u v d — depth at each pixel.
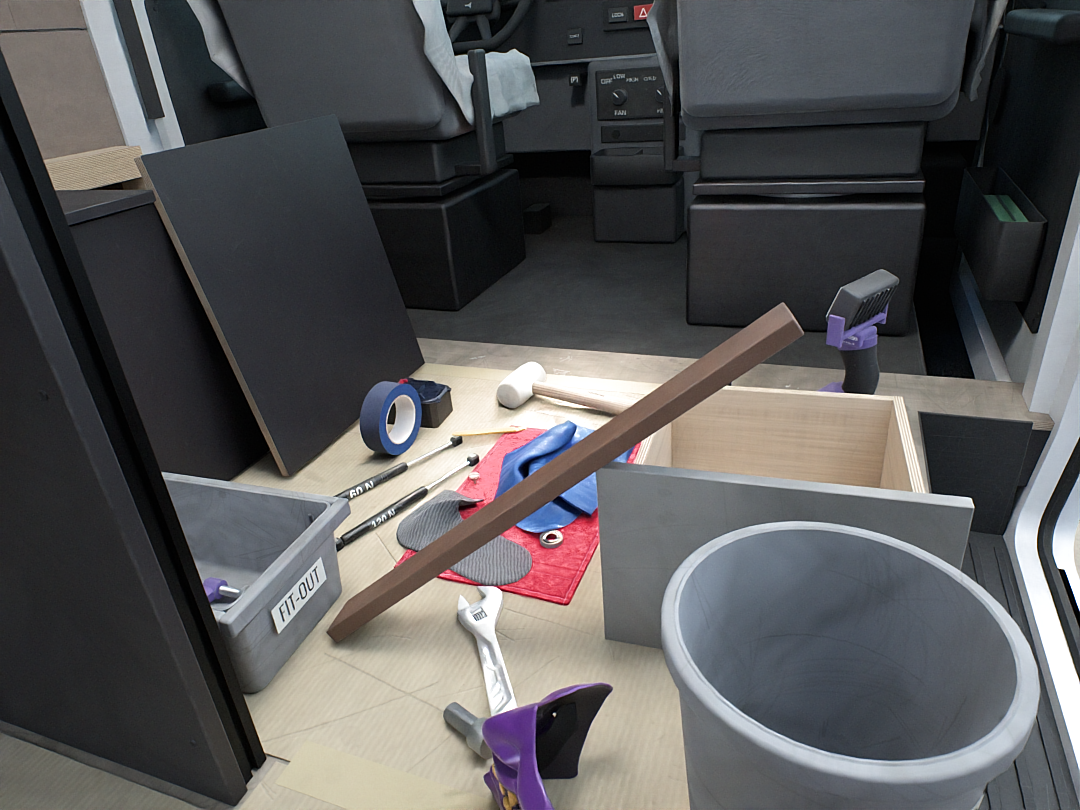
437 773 0.679
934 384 1.275
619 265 2.053
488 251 1.935
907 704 0.544
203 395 1.111
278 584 0.758
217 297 1.061
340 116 1.653
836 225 1.407
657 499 0.700
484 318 1.761
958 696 0.492
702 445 1.043
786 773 0.385
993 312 1.626
